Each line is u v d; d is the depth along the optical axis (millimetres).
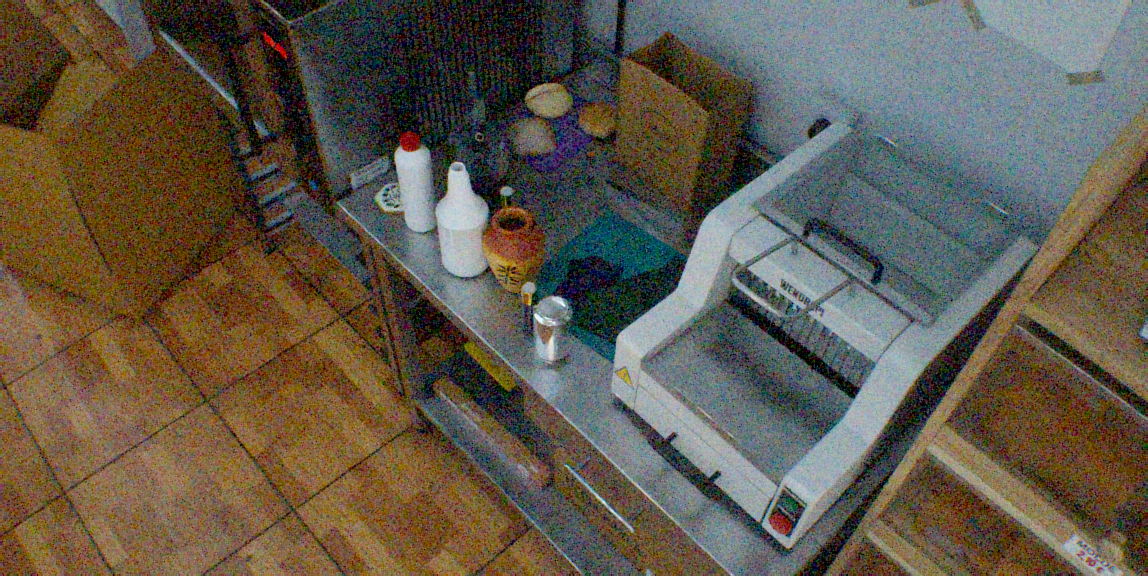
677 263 1679
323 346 2614
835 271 1255
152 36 2166
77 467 2325
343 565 2202
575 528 2079
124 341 2593
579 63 2043
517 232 1502
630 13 1901
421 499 2323
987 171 1455
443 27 1689
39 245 2525
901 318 1206
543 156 1858
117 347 2578
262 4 1484
